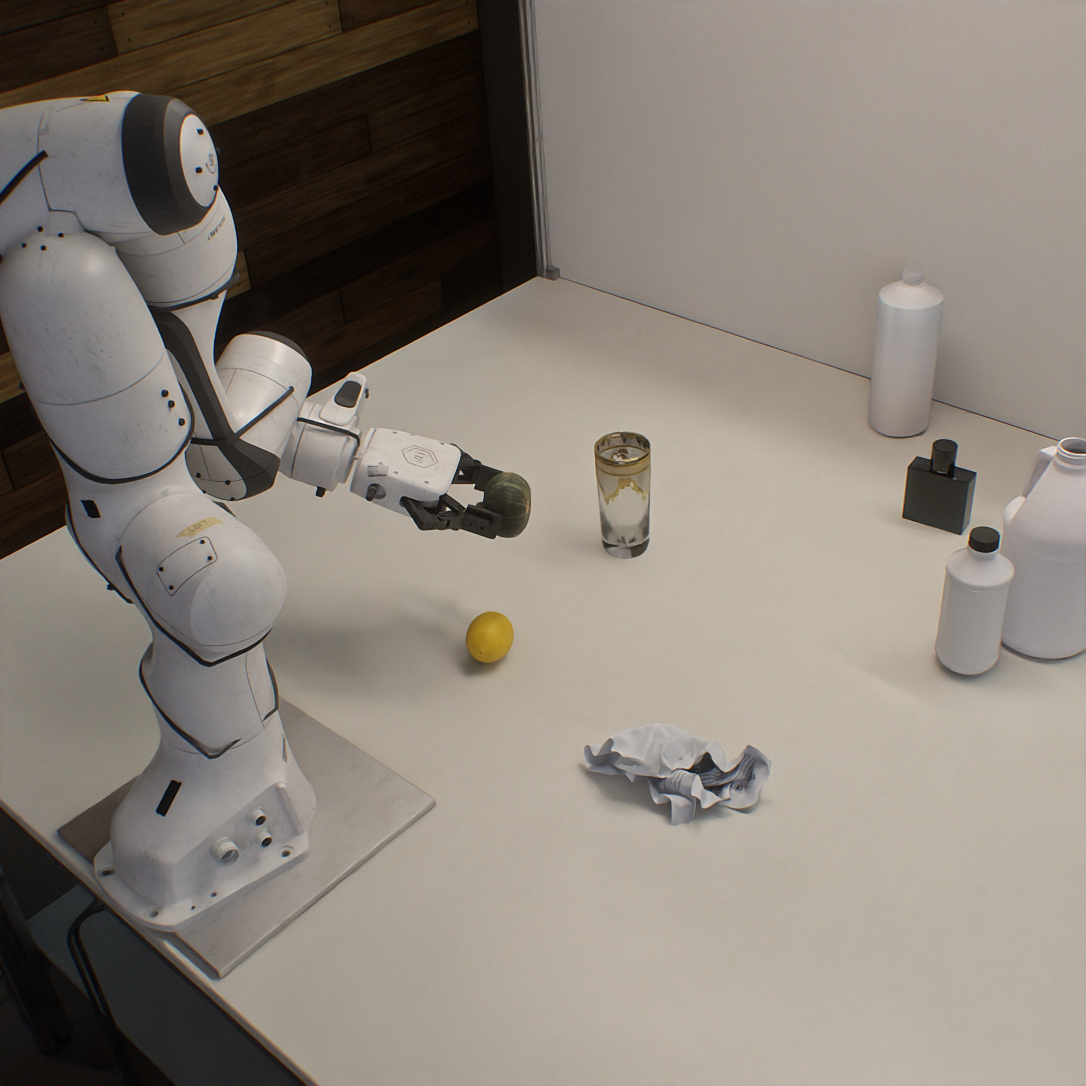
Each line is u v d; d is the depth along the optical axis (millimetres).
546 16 2132
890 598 1619
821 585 1648
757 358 2114
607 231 2264
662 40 2003
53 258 985
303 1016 1201
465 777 1424
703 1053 1147
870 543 1710
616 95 2112
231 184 3131
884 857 1304
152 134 992
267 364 1379
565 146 2237
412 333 3749
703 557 1708
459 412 2036
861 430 1926
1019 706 1459
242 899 1300
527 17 2134
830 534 1730
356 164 3385
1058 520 1412
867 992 1185
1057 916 1237
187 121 1016
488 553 1743
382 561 1743
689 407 2007
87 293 990
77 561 1785
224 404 1296
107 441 1051
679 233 2159
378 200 3482
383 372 2152
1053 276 1763
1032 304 1802
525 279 3874
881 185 1871
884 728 1444
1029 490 1484
